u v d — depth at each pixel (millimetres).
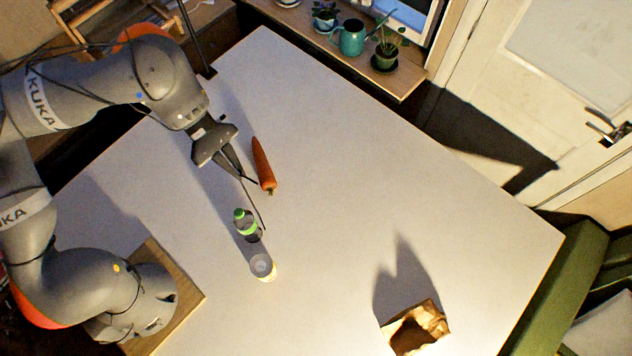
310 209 1215
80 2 1654
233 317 1070
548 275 1326
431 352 1017
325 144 1321
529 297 1075
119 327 932
